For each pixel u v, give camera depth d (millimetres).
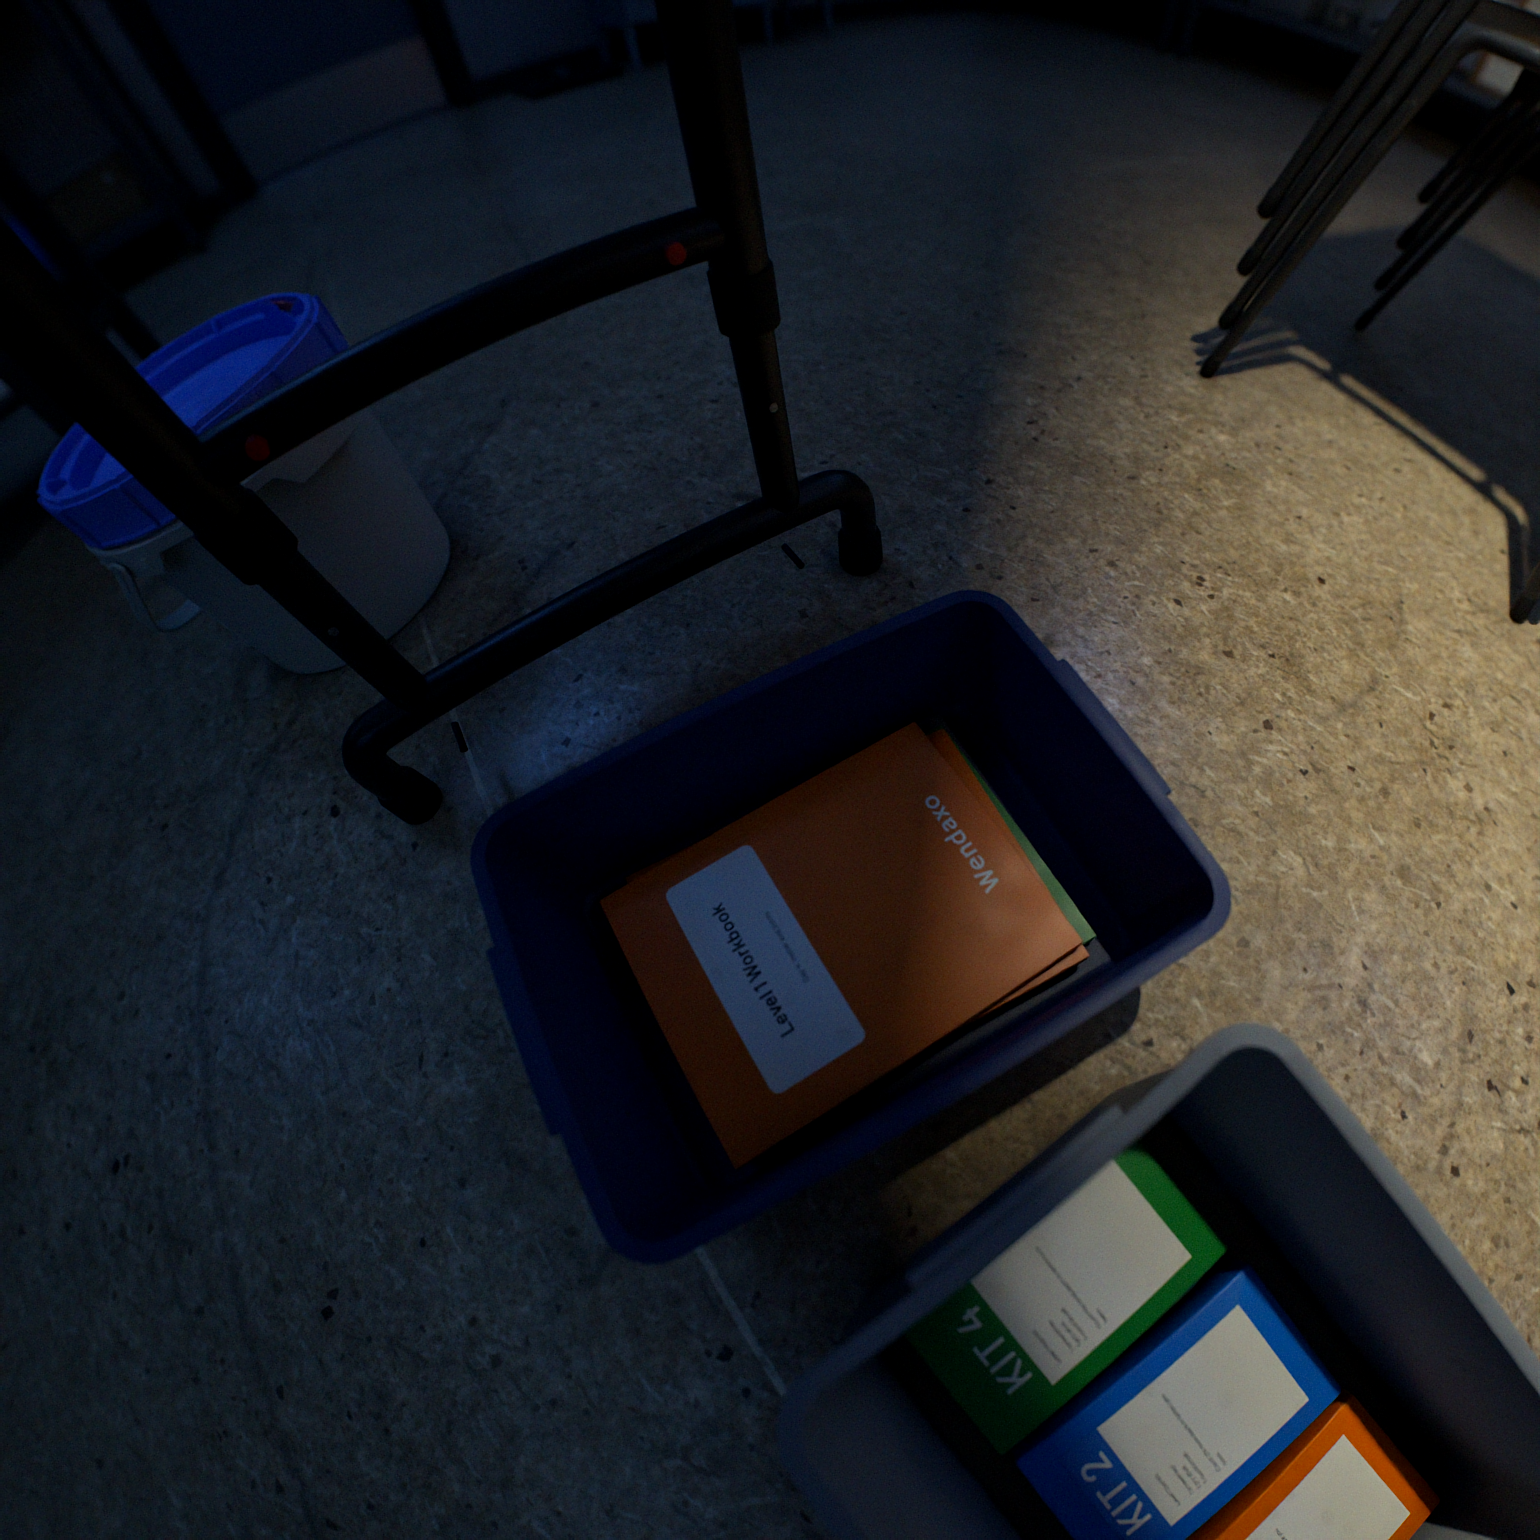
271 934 467
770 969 417
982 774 507
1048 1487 304
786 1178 301
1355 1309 324
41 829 510
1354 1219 282
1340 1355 359
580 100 1446
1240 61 1790
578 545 611
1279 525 622
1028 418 680
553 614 437
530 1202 402
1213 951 461
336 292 942
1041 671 409
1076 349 741
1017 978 415
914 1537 232
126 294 1202
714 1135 415
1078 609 572
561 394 721
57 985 448
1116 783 394
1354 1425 307
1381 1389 345
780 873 440
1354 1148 256
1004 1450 312
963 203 944
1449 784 512
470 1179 406
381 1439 341
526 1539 324
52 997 444
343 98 1414
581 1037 364
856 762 470
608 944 460
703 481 642
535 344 778
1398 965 455
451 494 655
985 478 638
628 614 575
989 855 444
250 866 490
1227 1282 342
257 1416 338
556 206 1016
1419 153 1378
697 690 542
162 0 859
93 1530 289
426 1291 378
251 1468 324
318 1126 414
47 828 510
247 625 477
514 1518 329
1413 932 464
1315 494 645
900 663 446
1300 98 1550
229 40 1064
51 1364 332
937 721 524
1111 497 630
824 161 1050
